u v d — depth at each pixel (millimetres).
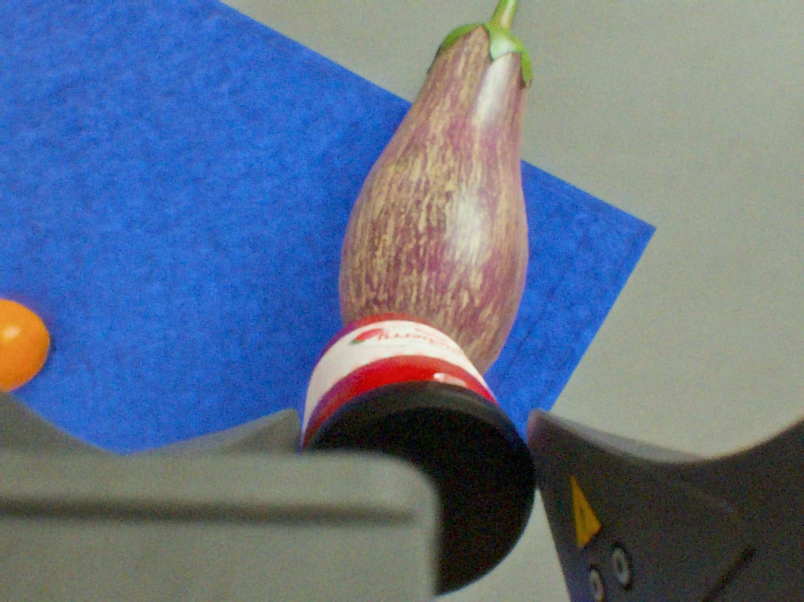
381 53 347
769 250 314
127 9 366
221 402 346
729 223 317
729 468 60
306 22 354
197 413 347
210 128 355
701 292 318
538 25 336
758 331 313
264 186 348
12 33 376
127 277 357
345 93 345
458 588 142
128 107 362
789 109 316
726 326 315
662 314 320
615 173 326
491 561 139
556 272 324
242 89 353
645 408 319
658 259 321
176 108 358
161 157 358
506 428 131
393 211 229
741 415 312
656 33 327
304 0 355
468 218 228
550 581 321
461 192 233
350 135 343
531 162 333
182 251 353
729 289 316
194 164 355
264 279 346
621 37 329
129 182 360
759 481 55
